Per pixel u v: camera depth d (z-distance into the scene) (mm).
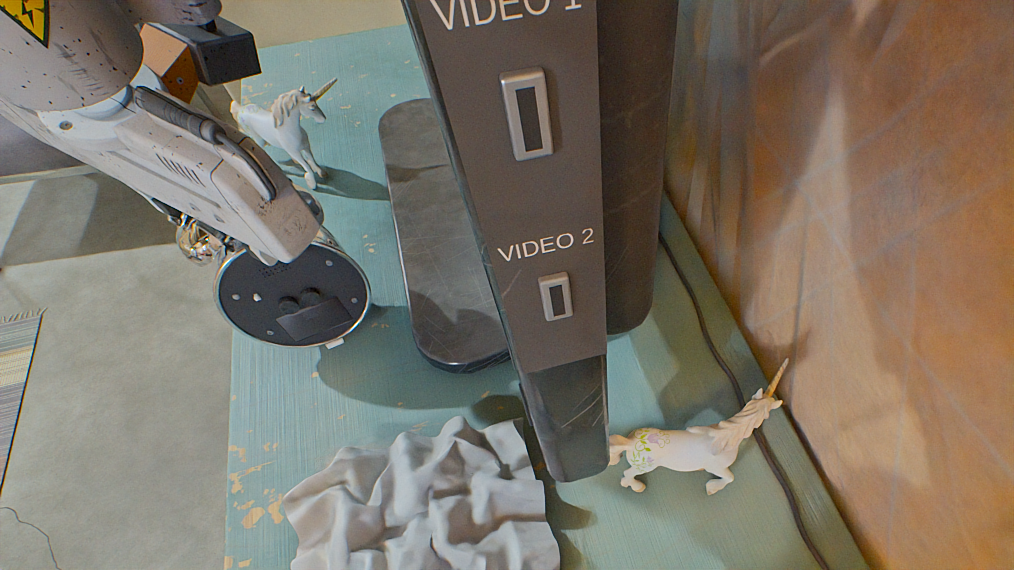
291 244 319
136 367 1474
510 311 174
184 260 1667
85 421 1394
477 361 458
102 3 235
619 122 193
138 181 316
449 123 121
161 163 275
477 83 111
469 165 126
